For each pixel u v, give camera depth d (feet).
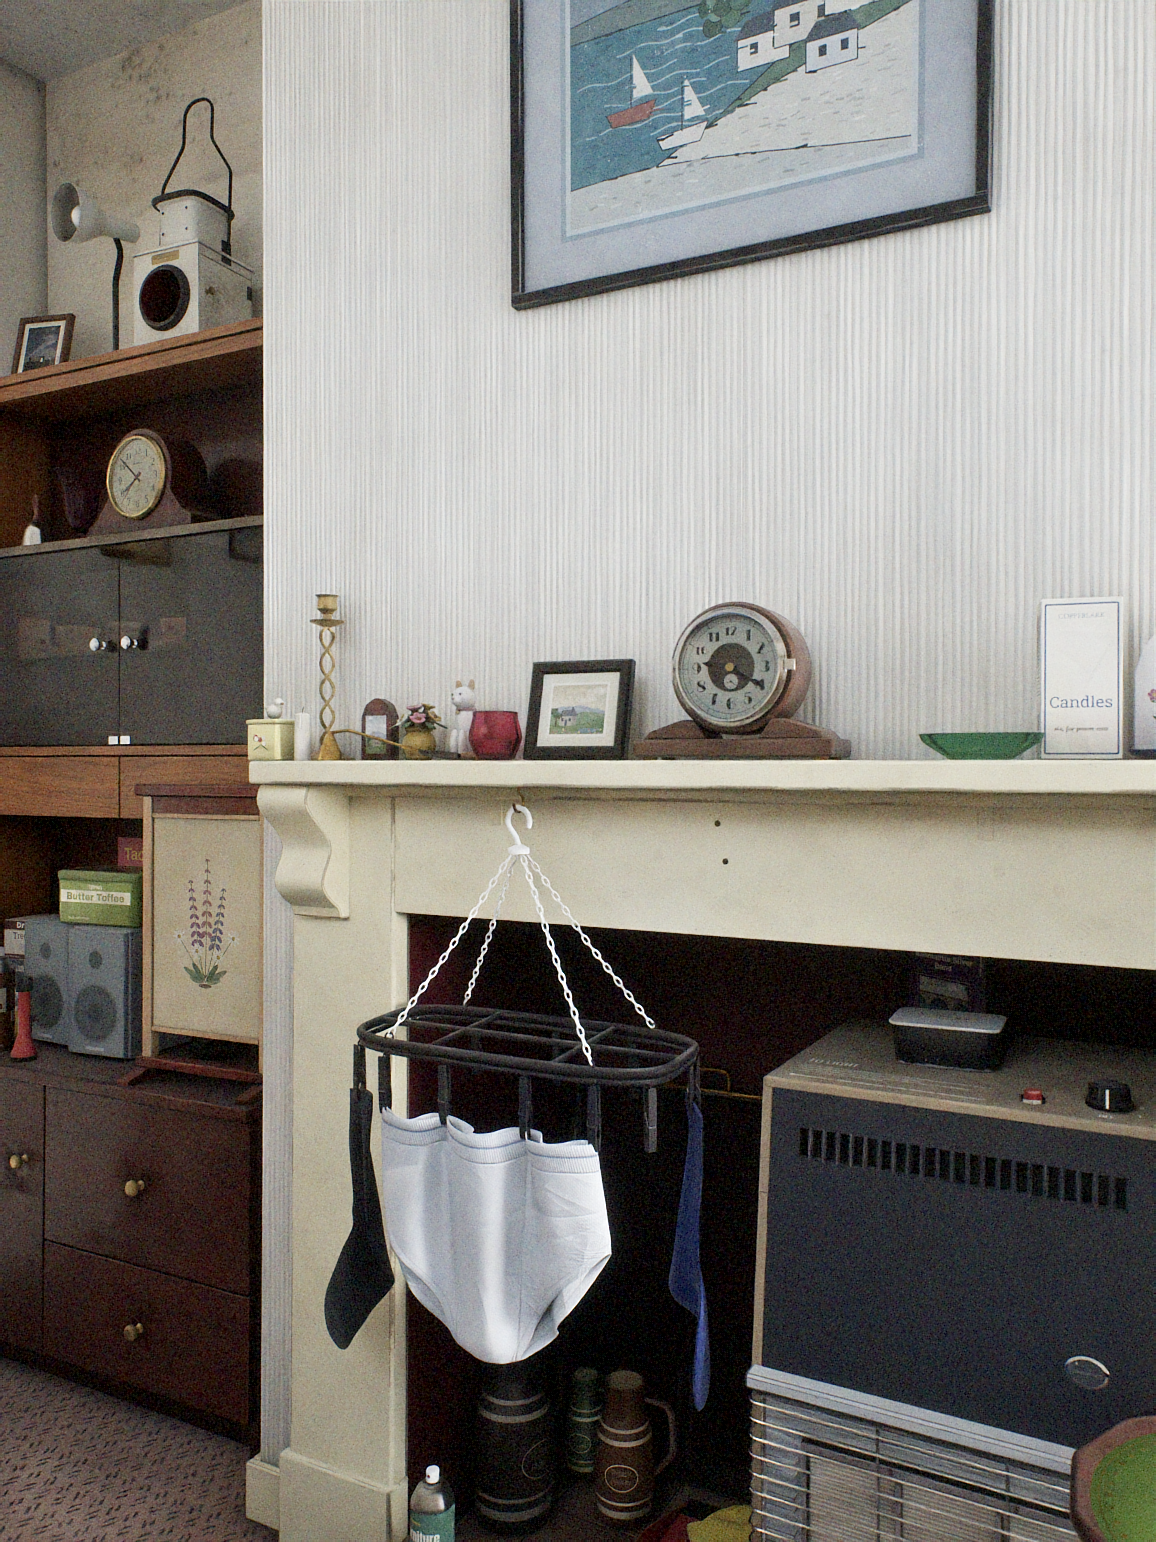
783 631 4.184
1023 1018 5.598
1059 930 4.010
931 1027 4.618
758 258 4.616
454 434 5.328
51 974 7.604
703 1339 4.507
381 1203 5.376
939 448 4.310
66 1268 6.906
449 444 5.341
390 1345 5.353
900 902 4.264
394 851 5.355
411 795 5.249
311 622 5.447
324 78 5.685
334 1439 5.503
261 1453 5.870
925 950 4.222
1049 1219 4.003
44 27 8.289
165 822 6.777
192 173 8.244
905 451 4.368
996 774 3.773
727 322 4.703
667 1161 6.475
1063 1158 4.005
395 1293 5.363
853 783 3.992
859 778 3.983
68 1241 6.899
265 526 5.868
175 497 7.432
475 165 5.274
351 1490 5.404
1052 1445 3.904
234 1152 6.283
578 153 4.989
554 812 4.950
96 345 8.710
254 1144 6.261
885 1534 4.060
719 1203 6.330
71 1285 6.885
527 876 5.013
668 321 4.825
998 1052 4.604
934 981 5.122
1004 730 4.201
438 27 5.368
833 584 4.496
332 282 5.663
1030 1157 4.054
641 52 4.842
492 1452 5.673
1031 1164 4.050
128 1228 6.663
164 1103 6.476
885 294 4.404
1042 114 4.147
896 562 4.383
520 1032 6.306
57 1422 6.713
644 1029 4.827
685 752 4.323
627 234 4.889
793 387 4.572
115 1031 7.253
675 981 6.453
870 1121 4.320
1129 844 3.908
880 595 4.411
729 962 6.303
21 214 8.772
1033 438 4.157
